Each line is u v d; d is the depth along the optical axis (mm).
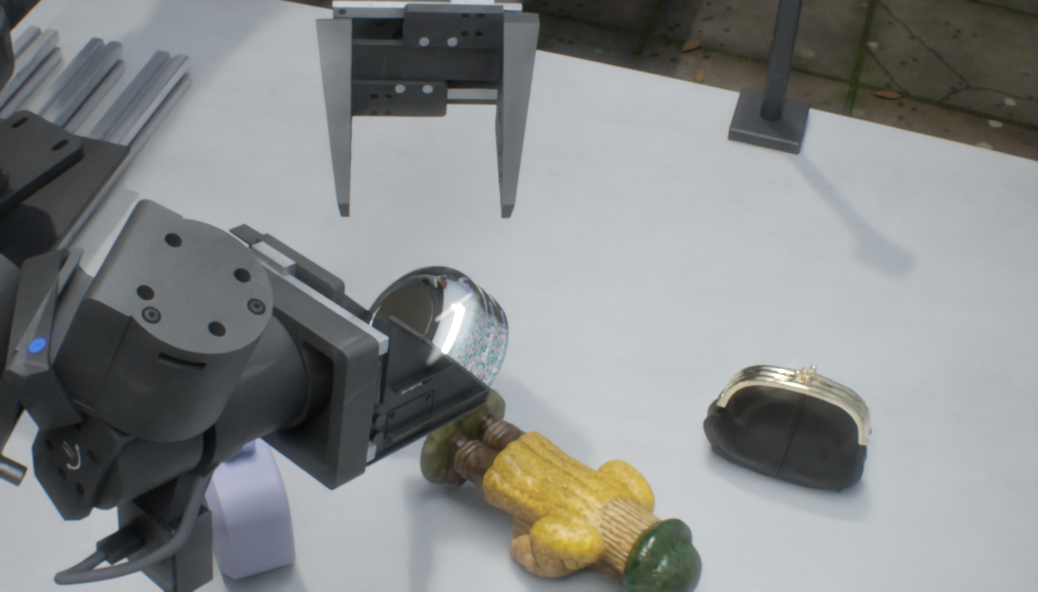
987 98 2715
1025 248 1137
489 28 788
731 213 1154
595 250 1118
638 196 1165
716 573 910
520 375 1025
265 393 618
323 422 659
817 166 1200
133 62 1276
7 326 569
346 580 898
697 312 1074
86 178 1105
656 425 996
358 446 644
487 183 1170
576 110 1242
